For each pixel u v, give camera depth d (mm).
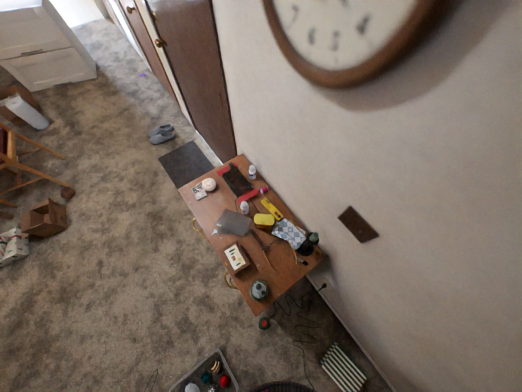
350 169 557
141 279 1609
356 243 738
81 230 1773
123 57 2892
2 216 1744
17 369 1349
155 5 1181
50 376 1337
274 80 626
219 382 1340
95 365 1367
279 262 1006
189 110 2043
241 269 924
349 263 874
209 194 1164
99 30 3191
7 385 1313
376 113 407
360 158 506
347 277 974
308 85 520
